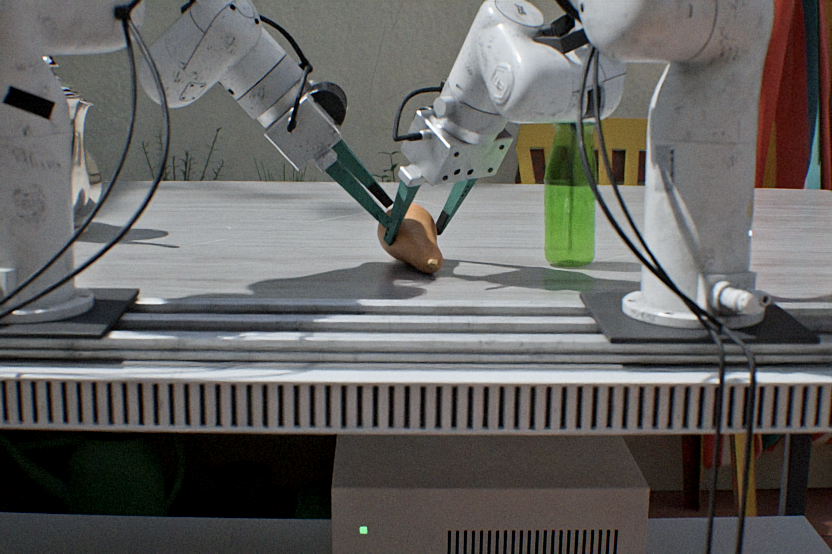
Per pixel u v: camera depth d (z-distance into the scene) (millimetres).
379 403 1068
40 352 1096
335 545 1668
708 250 1121
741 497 1052
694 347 1109
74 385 1059
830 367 1104
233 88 1425
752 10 1089
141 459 2786
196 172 2764
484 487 1659
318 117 1417
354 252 1597
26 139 1092
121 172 2924
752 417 1037
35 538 2178
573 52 1304
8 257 1107
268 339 1098
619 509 1668
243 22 1314
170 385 1064
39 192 1106
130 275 1446
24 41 1073
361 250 1611
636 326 1129
